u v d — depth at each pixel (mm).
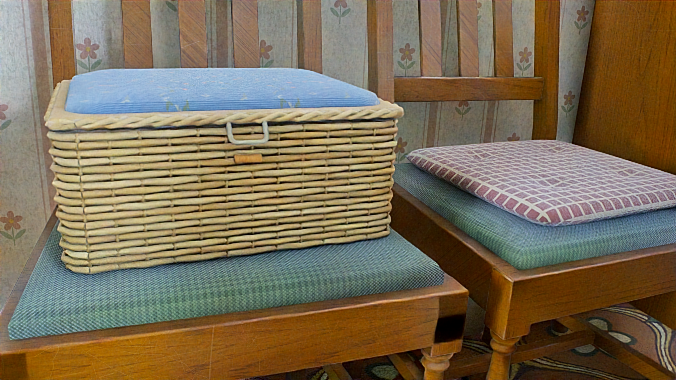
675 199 706
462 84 950
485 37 1068
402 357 881
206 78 552
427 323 549
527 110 1158
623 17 1045
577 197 661
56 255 524
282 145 511
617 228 667
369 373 1124
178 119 468
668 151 981
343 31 961
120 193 471
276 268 521
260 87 529
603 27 1091
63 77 726
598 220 662
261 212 526
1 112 806
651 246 678
